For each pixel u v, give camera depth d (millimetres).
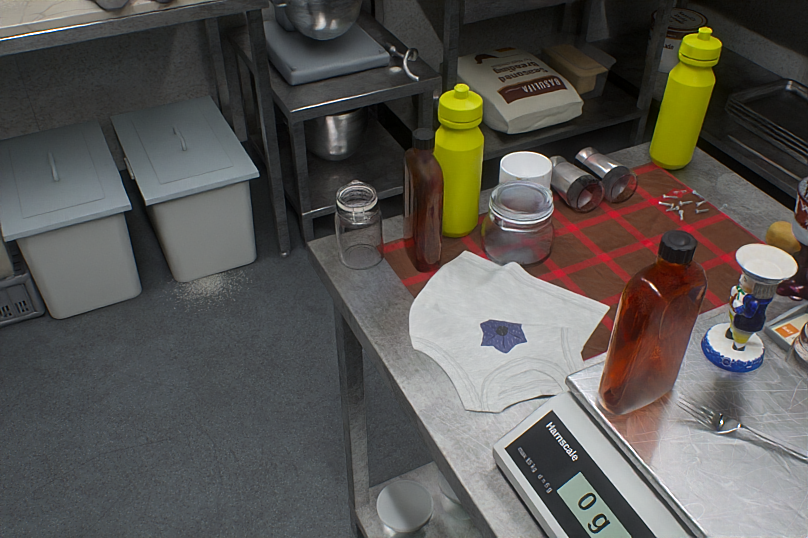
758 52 3293
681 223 1259
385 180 2677
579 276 1158
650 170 1378
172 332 2341
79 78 2573
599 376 874
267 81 2197
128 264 2368
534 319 1085
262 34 2109
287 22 2540
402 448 2018
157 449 2015
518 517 853
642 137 3066
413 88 2397
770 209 1290
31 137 2496
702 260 1187
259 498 1905
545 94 2832
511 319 1085
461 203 1178
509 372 1009
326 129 2606
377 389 2171
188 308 2421
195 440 2037
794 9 3079
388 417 2096
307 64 2381
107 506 1888
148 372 2218
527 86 2834
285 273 2548
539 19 3282
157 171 2341
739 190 1332
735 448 799
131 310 2414
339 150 2672
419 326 1071
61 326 2360
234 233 2475
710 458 790
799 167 2668
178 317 2390
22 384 2183
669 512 773
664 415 832
